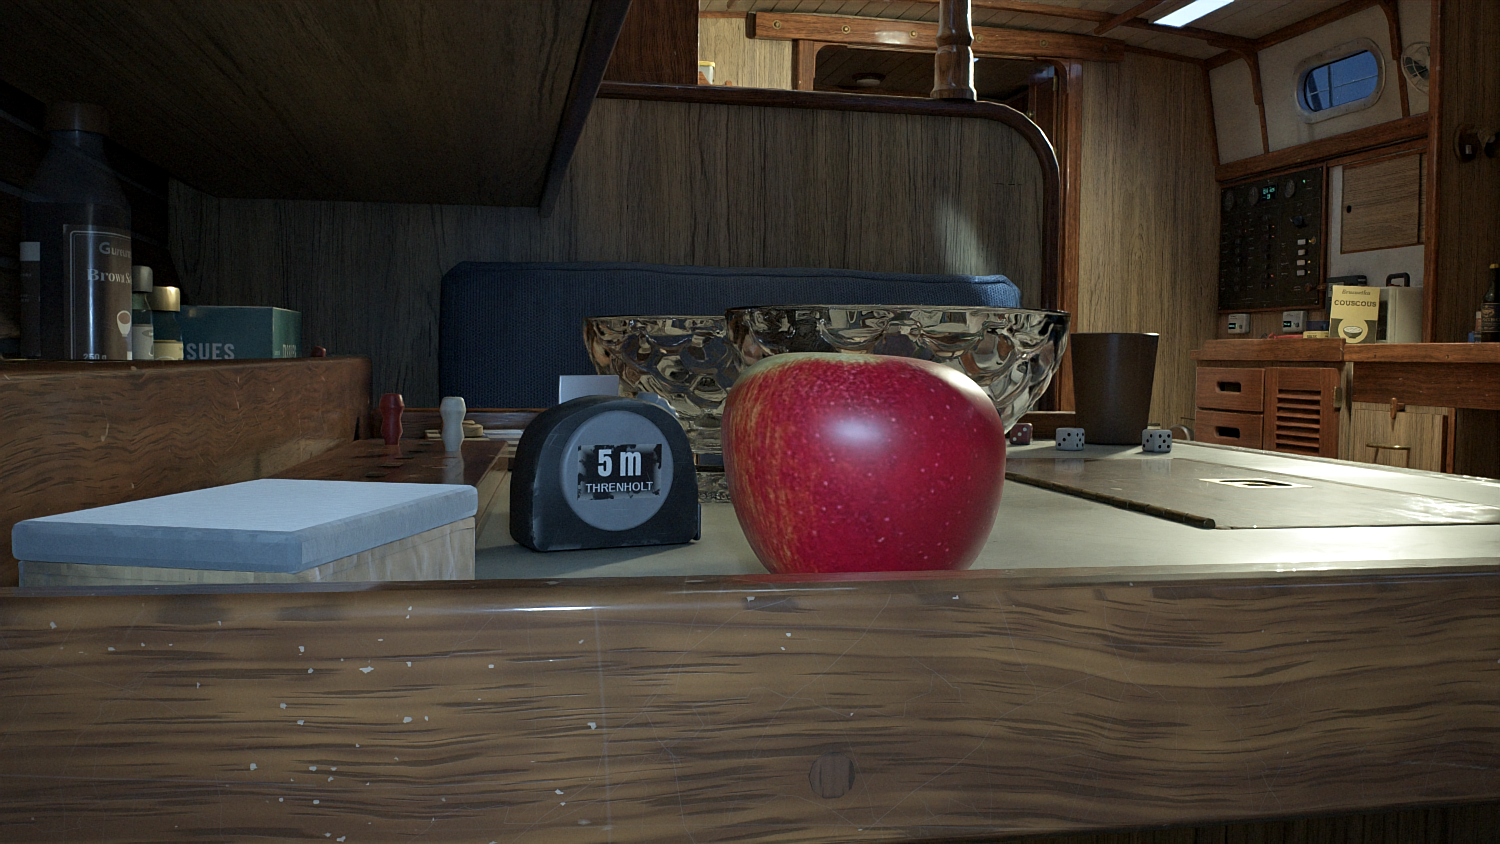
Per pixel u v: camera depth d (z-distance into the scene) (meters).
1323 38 3.972
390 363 1.548
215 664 0.216
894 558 0.314
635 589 0.233
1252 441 3.629
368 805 0.222
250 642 0.217
